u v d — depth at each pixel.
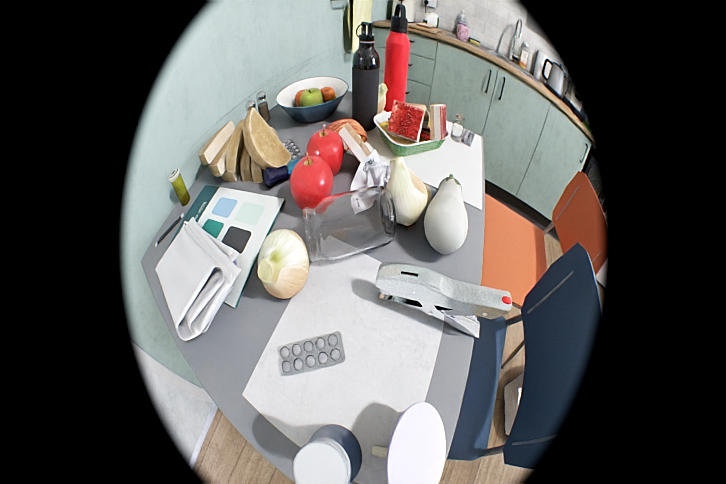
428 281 0.247
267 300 0.305
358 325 0.292
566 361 0.258
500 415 0.776
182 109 0.363
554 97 0.830
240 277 0.315
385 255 0.353
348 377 0.255
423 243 0.368
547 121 0.928
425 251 0.359
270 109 0.658
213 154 0.408
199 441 0.628
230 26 0.385
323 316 0.297
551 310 0.367
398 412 0.232
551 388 0.271
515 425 0.323
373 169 0.424
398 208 0.337
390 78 0.550
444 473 0.667
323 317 0.296
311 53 0.776
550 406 0.247
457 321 0.288
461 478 0.639
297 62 0.725
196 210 0.394
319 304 0.306
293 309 0.300
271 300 0.305
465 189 0.447
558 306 0.343
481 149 0.551
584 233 0.466
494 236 0.766
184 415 0.677
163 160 0.354
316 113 0.544
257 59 0.543
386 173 0.430
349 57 1.062
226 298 0.294
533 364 0.372
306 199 0.351
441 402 0.237
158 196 0.366
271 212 0.389
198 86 0.384
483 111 1.182
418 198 0.331
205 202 0.407
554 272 0.383
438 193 0.351
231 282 0.255
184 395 0.738
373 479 0.187
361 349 0.275
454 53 1.048
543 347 0.357
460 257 0.355
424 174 0.465
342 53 0.986
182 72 0.313
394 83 0.555
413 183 0.333
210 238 0.321
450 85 1.197
